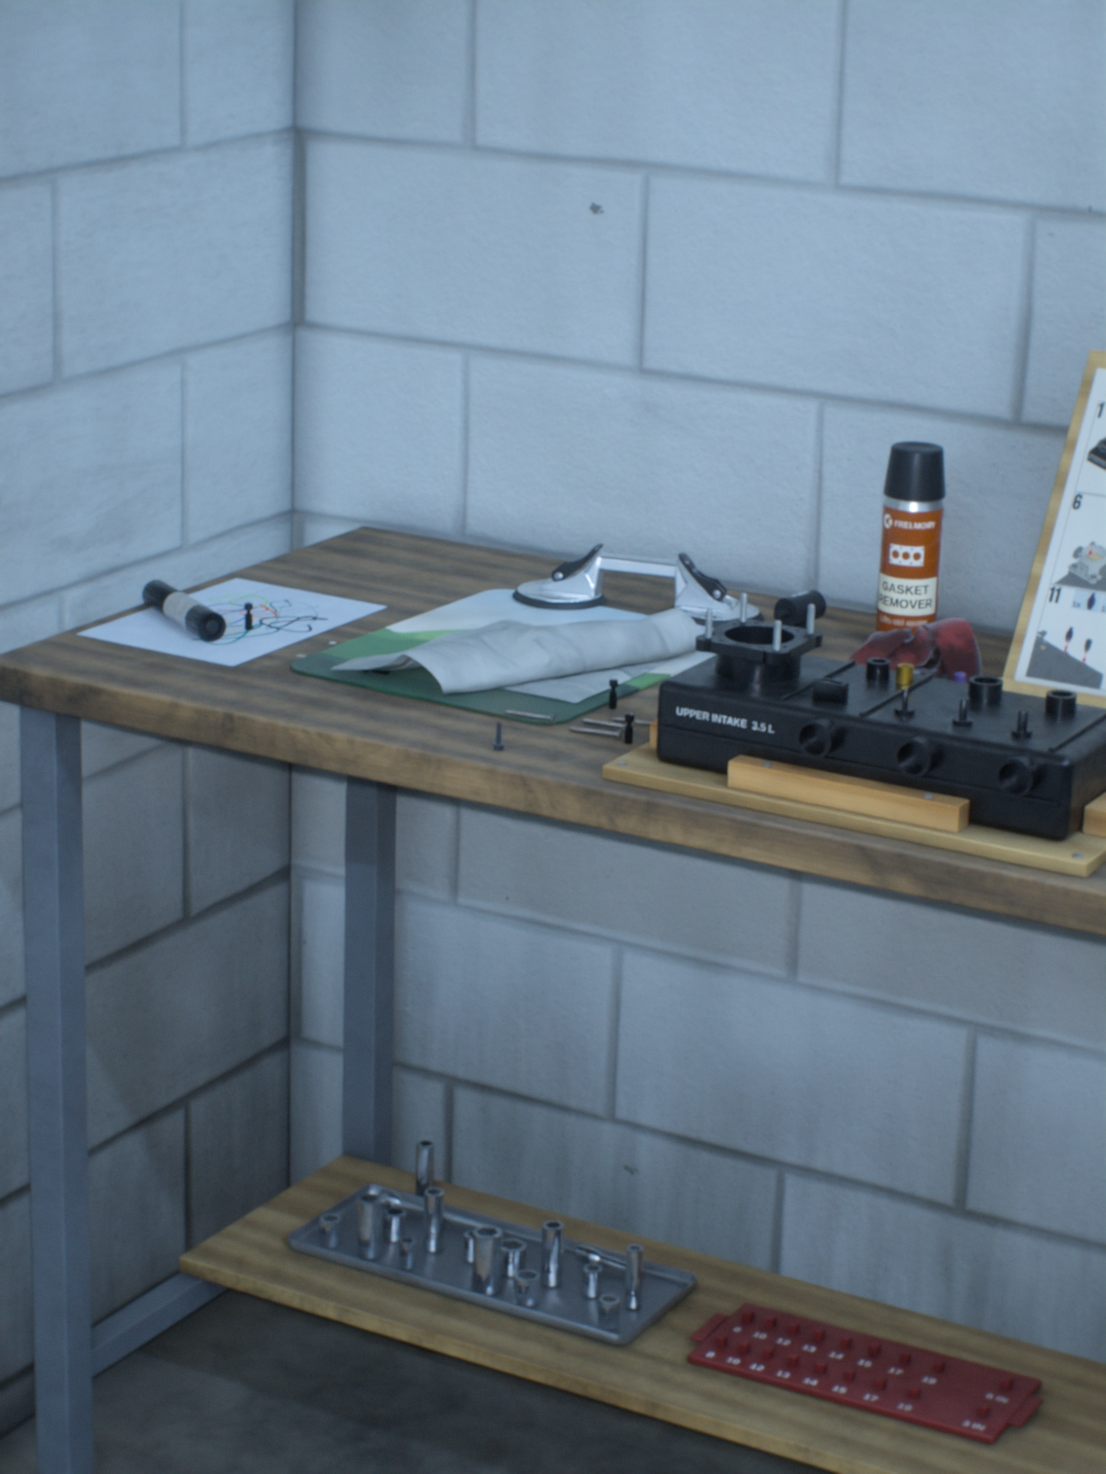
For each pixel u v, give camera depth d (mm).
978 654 3007
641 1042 3545
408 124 3409
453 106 3377
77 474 3254
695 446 3335
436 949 3651
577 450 3405
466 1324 3301
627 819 2706
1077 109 3048
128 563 3354
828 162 3187
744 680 2724
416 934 3660
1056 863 2544
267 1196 3795
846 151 3173
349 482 3556
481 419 3453
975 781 2595
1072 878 2535
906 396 3205
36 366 3170
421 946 3660
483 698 2929
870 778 2641
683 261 3289
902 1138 3412
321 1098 3785
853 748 2642
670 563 3211
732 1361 3222
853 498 3261
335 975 3730
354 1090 3654
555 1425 3493
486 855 3586
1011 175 3096
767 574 3330
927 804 2597
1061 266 3093
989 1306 3410
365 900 3581
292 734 2855
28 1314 3429
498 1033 3637
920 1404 3150
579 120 3309
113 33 3181
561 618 3188
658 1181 3580
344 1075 3655
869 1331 3310
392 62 3400
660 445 3355
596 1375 3208
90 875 3391
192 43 3294
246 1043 3702
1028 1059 3317
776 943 3431
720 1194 3544
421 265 3443
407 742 2813
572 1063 3597
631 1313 3329
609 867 3511
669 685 2716
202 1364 3597
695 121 3245
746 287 3262
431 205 3419
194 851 3546
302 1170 3825
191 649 3060
